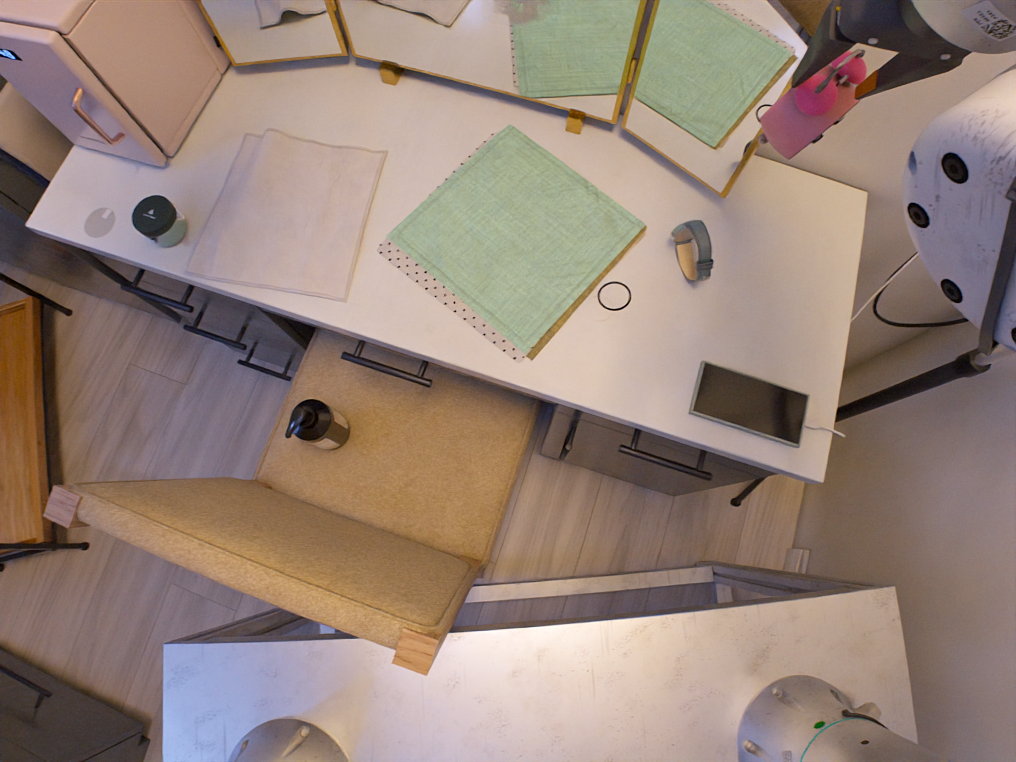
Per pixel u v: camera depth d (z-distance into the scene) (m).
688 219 0.798
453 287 0.759
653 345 0.746
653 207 0.802
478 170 0.808
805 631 0.671
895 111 0.673
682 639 0.668
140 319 1.547
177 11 0.714
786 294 0.769
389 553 0.691
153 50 0.700
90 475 1.427
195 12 0.745
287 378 1.294
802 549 1.334
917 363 1.115
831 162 0.794
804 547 1.344
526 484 1.444
